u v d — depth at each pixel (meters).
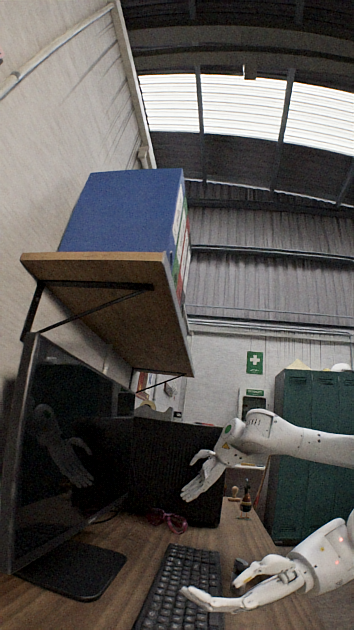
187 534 0.743
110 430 0.616
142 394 1.553
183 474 0.921
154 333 0.821
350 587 1.283
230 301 3.803
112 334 0.885
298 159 3.796
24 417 0.315
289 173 4.089
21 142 0.453
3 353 0.487
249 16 2.129
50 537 0.334
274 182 4.151
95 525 0.709
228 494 2.778
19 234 0.502
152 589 0.389
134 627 0.274
